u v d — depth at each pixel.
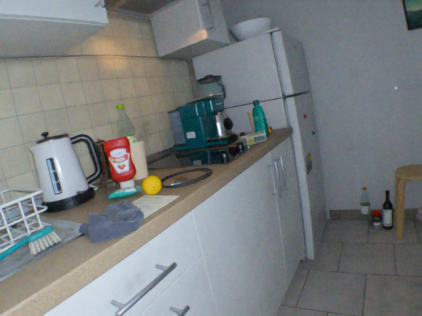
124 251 0.472
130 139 1.029
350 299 1.233
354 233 1.821
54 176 0.743
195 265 0.674
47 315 0.354
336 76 1.821
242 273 0.884
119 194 0.741
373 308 1.125
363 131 1.818
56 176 0.745
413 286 1.161
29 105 0.867
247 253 0.925
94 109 1.102
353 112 1.823
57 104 0.960
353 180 1.946
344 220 2.046
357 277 1.375
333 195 2.063
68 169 0.767
